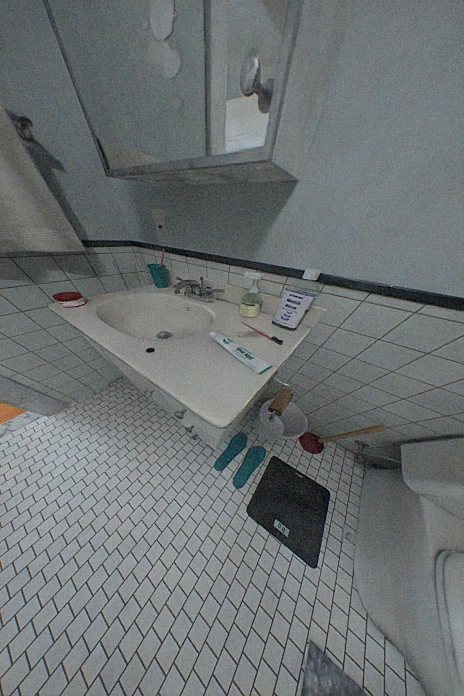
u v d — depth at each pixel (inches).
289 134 9.64
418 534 17.16
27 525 23.92
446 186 9.75
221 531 24.75
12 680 15.99
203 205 18.36
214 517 25.89
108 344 14.75
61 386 35.33
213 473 30.49
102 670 16.61
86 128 19.11
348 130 10.32
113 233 26.65
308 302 15.47
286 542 23.79
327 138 10.94
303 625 19.25
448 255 11.36
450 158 9.14
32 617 18.54
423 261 12.17
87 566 21.48
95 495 26.99
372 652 18.26
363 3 7.87
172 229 22.91
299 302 15.87
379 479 28.17
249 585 21.16
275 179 13.17
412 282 13.22
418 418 20.90
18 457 30.42
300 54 7.49
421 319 14.28
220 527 25.07
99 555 22.24
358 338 18.40
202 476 30.01
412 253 12.21
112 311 23.24
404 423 22.63
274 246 17.11
